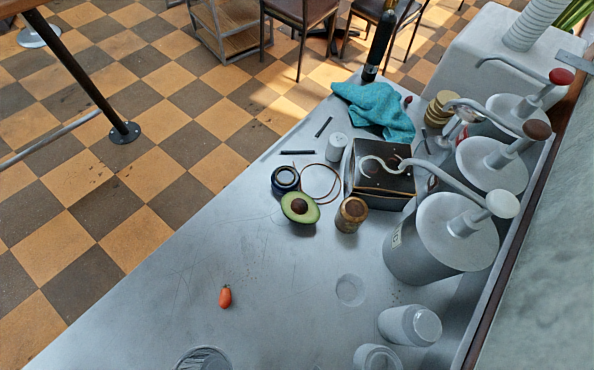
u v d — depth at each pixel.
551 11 0.677
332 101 0.852
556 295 0.372
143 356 0.500
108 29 2.349
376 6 1.944
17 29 2.273
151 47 2.270
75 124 1.532
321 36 2.497
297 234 0.633
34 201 1.554
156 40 2.319
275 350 0.518
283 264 0.597
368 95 0.817
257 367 0.503
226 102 2.022
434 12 2.826
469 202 0.486
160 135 1.836
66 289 1.344
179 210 1.583
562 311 0.347
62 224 1.500
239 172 1.735
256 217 0.647
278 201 0.671
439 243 0.443
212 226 0.629
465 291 0.554
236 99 2.043
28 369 0.480
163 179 1.675
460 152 0.541
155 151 1.771
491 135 0.608
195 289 0.561
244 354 0.511
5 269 1.370
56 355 0.492
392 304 0.571
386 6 1.891
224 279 0.574
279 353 0.516
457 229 0.438
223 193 0.672
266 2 1.889
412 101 0.875
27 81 1.997
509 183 0.510
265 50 2.347
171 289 0.558
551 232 0.470
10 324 1.258
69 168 1.671
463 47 0.783
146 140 1.809
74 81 2.027
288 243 0.621
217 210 0.649
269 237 0.625
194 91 2.056
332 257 0.612
